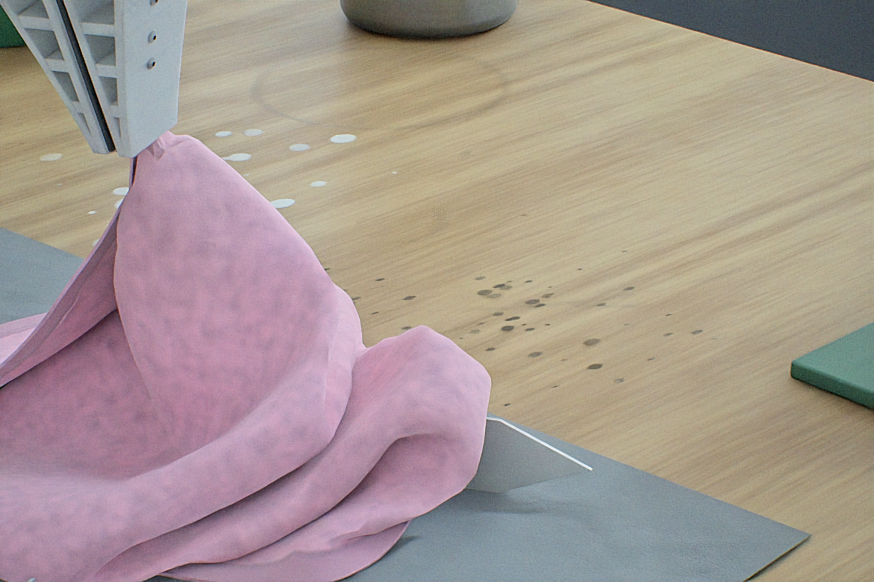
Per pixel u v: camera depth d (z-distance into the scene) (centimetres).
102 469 55.3
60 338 56.3
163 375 54.6
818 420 58.9
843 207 72.0
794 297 65.8
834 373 60.2
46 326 55.0
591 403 59.9
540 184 73.9
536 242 69.6
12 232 70.2
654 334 63.6
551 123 79.0
